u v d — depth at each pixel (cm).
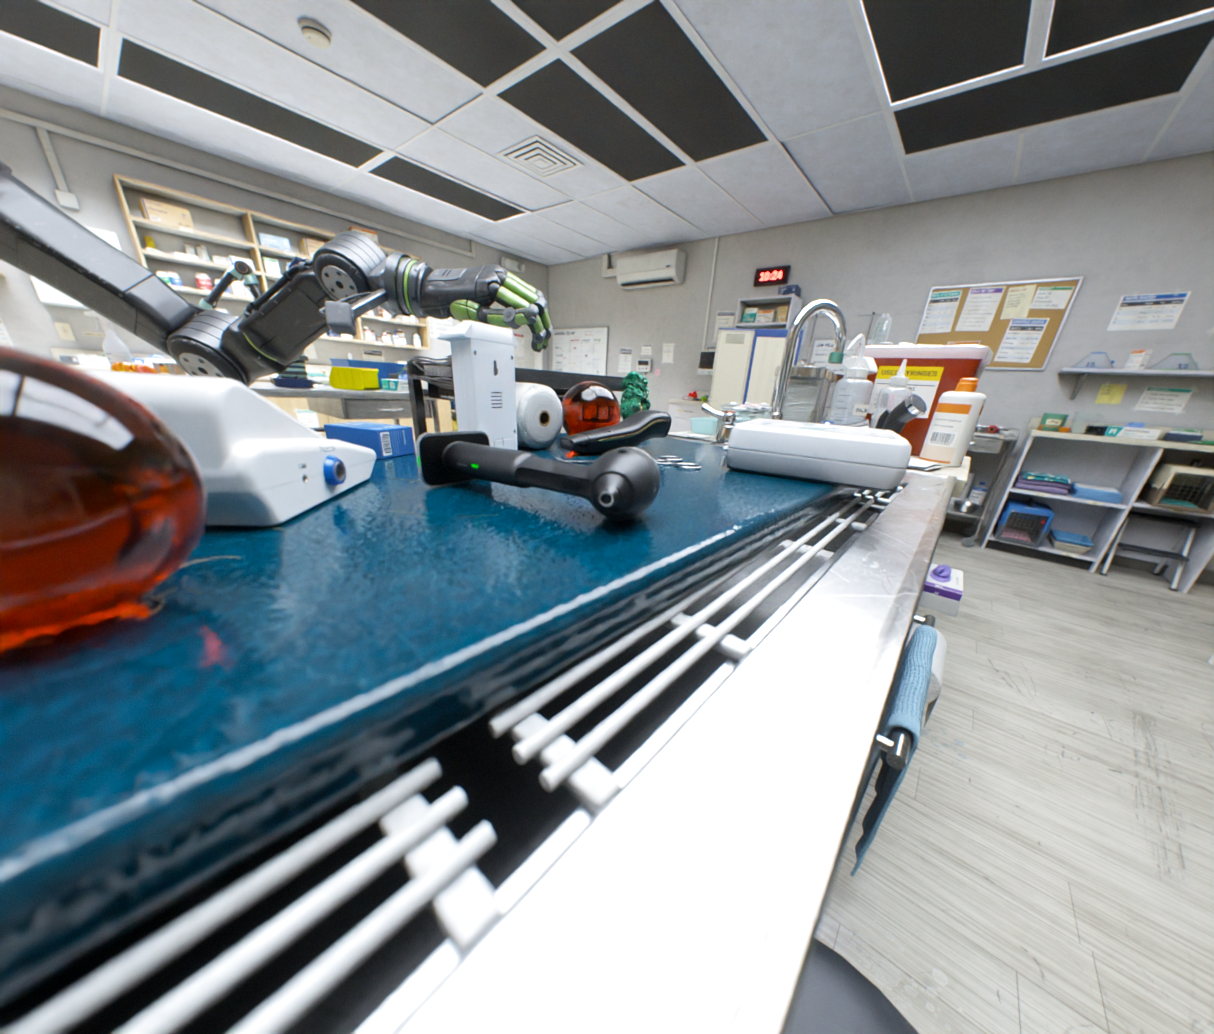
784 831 11.9
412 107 253.7
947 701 153.3
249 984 17.9
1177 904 93.8
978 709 150.3
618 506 24.9
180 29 204.0
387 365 279.3
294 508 24.6
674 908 9.9
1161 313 266.0
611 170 310.3
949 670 171.4
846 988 35.3
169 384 19.9
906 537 38.7
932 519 44.7
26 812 8.3
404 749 12.6
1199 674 180.4
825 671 18.9
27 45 221.2
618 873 10.6
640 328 511.3
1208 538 260.5
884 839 103.4
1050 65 189.5
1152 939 87.1
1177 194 251.4
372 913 20.6
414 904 9.9
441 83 230.5
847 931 85.0
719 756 14.2
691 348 475.7
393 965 18.9
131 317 53.4
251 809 9.8
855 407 83.9
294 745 10.4
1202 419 266.6
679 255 442.5
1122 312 275.7
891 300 350.5
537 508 29.9
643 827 11.7
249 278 203.0
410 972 18.7
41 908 7.6
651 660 19.6
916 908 89.7
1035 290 296.9
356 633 14.6
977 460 342.0
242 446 21.3
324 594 16.9
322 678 12.4
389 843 11.1
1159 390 274.4
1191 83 194.0
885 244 343.6
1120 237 268.6
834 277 371.8
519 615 16.3
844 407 84.6
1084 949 84.7
